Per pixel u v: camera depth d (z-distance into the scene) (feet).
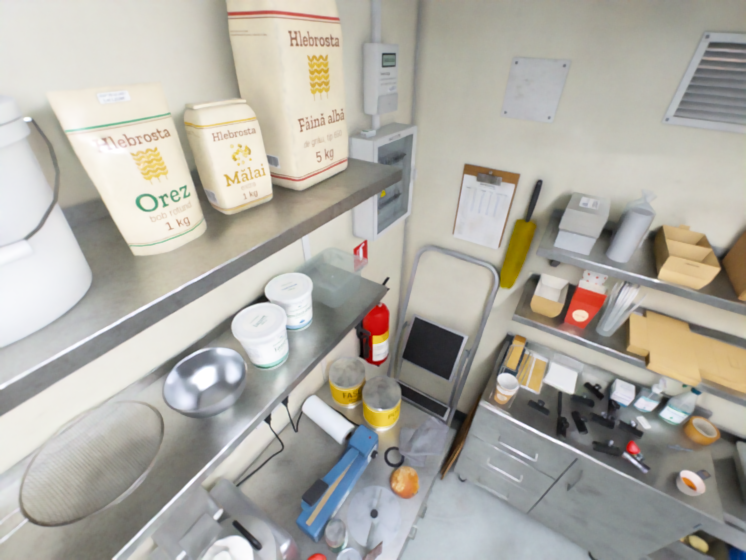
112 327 1.087
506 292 4.965
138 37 1.607
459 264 5.161
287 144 1.856
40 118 1.408
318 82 1.855
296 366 2.478
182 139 1.961
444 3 3.465
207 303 2.526
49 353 0.975
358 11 2.833
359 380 4.201
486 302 5.266
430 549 5.420
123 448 1.942
